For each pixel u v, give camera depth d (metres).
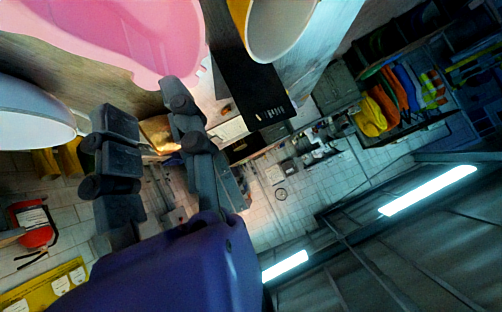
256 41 0.158
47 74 0.151
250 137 2.730
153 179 2.051
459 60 2.255
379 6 1.397
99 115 0.066
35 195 1.028
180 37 0.156
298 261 1.797
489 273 0.986
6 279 0.804
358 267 1.531
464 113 2.190
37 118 0.170
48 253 0.969
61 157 1.124
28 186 1.017
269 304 0.061
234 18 0.122
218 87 0.296
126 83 0.199
